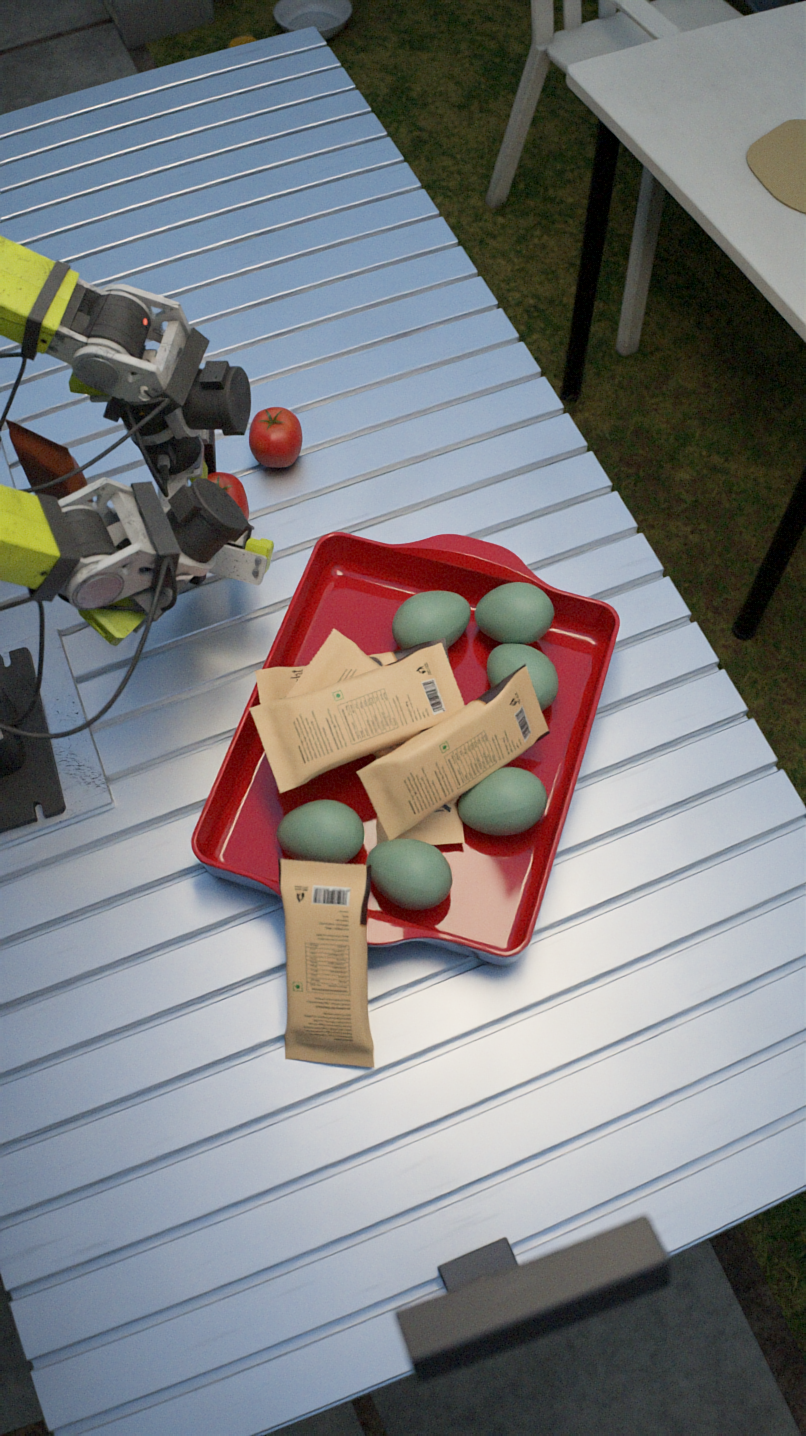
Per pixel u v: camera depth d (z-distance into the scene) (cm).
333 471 125.0
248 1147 95.3
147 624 90.0
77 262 140.1
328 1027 95.6
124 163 148.2
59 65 281.6
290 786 100.8
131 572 92.5
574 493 123.3
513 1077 97.4
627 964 102.0
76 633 116.9
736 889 104.2
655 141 158.0
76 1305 89.8
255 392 130.1
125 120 152.3
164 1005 100.6
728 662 202.8
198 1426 85.8
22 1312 89.6
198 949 102.7
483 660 113.7
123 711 113.0
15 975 101.8
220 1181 94.1
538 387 129.7
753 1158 94.0
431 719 101.7
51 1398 86.7
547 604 108.8
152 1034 99.5
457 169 259.5
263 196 144.5
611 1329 157.0
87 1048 100.2
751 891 104.0
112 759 110.8
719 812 107.4
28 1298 90.0
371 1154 96.0
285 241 140.7
